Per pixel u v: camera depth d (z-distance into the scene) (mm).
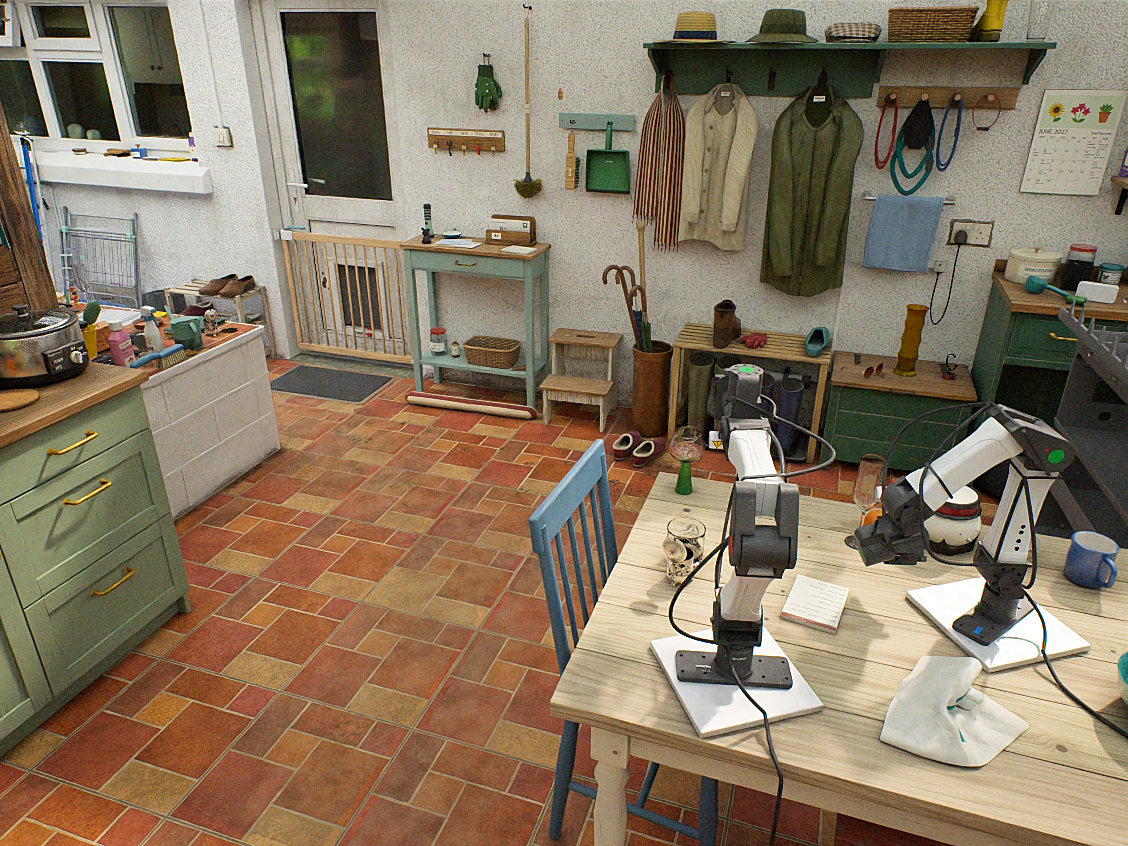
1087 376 2386
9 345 2165
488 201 4091
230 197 4596
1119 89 3078
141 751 2207
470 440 3937
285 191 4596
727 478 3605
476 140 3962
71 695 2378
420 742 2235
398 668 2498
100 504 2316
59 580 2215
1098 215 3264
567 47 3662
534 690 2415
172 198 4728
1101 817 1171
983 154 3305
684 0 3430
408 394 4320
